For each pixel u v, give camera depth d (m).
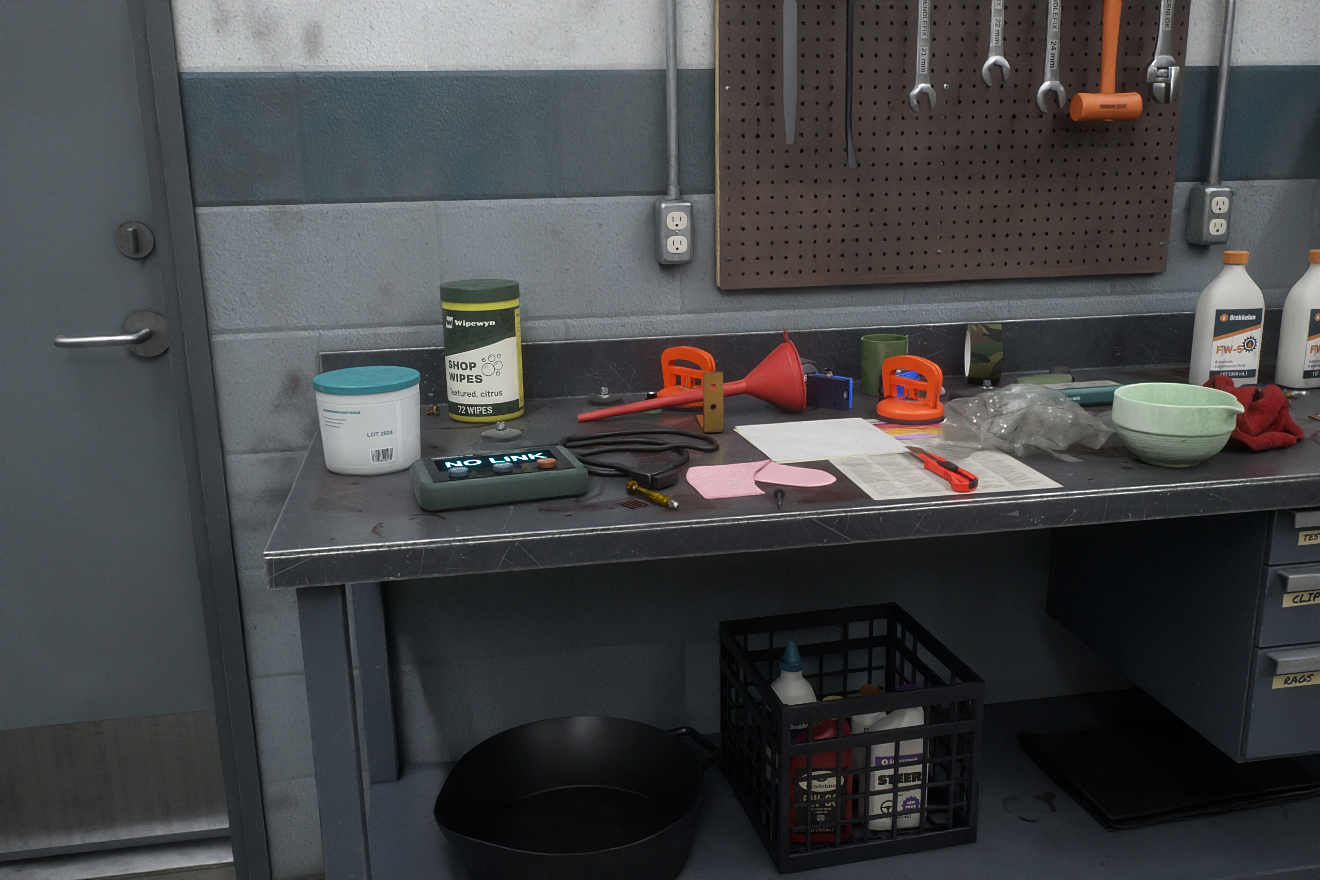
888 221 2.012
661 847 1.684
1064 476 1.501
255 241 1.854
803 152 1.955
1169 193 2.095
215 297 1.864
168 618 2.133
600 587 2.106
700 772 1.835
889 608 2.071
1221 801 1.916
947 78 1.969
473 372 1.806
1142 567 1.844
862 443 1.666
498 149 1.888
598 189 1.932
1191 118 2.094
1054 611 2.131
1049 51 1.938
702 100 1.928
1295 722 1.628
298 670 2.041
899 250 2.028
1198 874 1.755
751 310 2.033
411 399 1.564
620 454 1.641
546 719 1.998
